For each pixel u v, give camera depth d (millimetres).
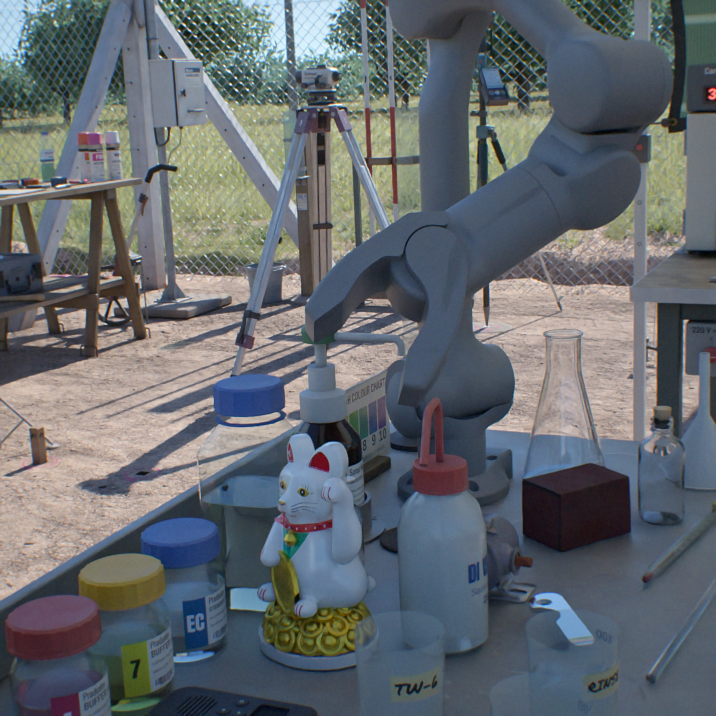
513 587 936
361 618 837
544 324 5863
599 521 1019
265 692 795
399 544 835
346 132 4610
